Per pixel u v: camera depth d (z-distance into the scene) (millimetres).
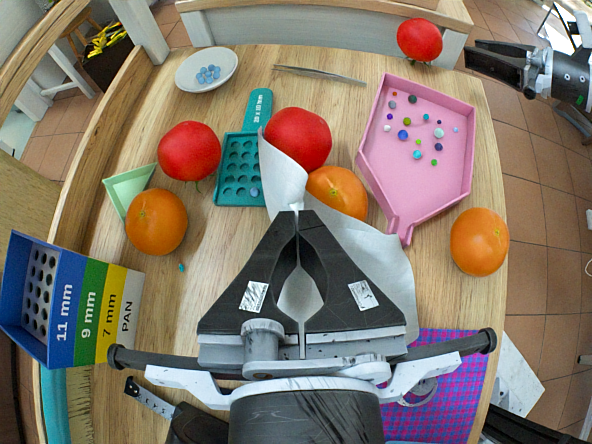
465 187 255
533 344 876
